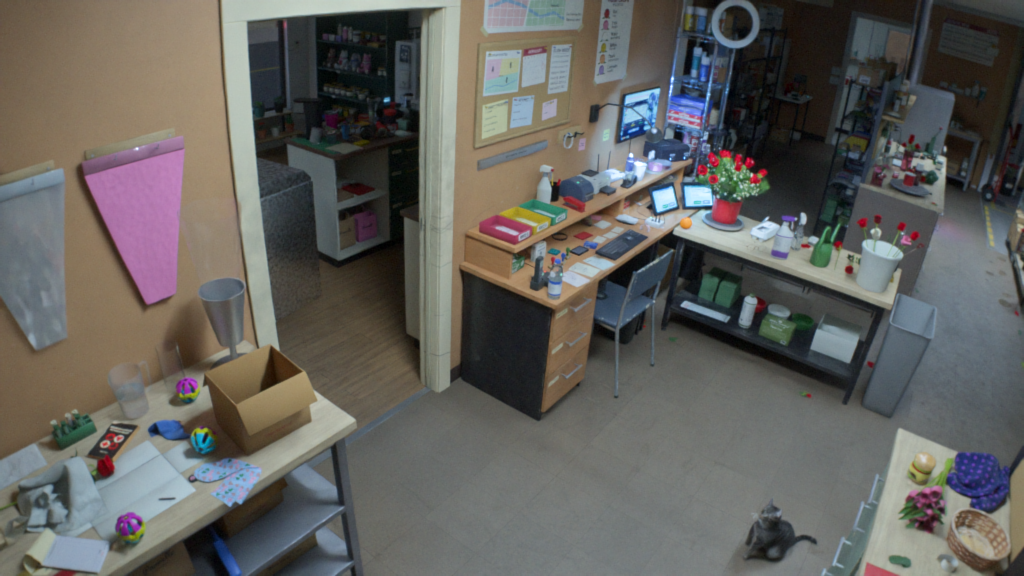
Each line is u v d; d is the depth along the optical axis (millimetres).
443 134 2802
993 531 1503
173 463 1666
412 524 2649
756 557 2562
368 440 3102
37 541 1284
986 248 6237
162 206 1814
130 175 1689
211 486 1615
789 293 4861
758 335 3876
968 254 6005
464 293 3335
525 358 3222
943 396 3679
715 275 4241
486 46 2822
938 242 6231
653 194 4030
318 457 2957
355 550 2209
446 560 2492
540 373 3193
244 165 2026
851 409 3542
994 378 3882
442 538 2594
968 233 6623
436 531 2626
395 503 2748
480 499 2813
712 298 4221
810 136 10029
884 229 4683
